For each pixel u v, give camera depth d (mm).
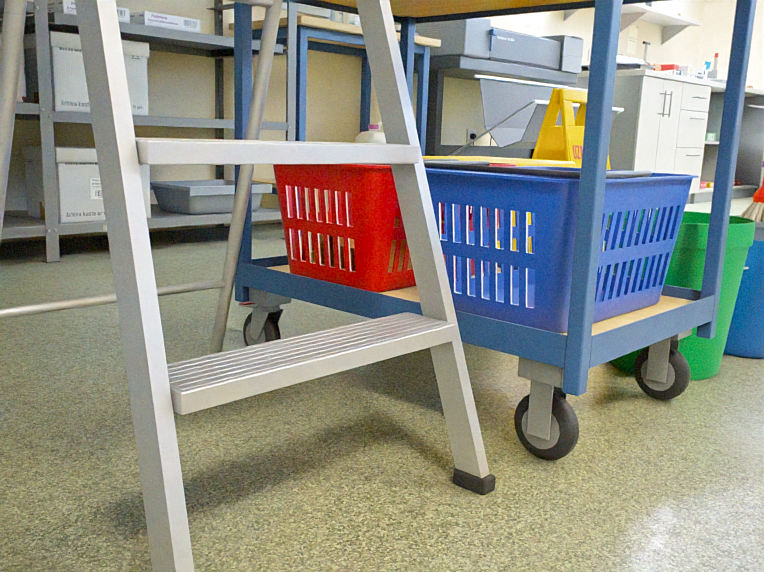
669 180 1241
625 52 6181
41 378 1405
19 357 1523
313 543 878
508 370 1551
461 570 835
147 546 860
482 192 1132
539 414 1105
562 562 858
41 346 1602
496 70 4110
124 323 721
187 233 3343
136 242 706
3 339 1643
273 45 1140
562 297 1097
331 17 3810
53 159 2496
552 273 1086
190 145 743
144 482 716
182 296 2113
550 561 859
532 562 856
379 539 891
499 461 1116
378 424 1240
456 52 3889
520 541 899
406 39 1743
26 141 2916
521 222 1098
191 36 2794
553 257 1078
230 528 904
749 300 1673
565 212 1053
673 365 1375
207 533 891
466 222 1165
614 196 1118
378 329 946
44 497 964
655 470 1107
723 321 1515
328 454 1118
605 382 1498
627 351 1123
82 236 3130
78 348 1597
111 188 720
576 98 2070
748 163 6982
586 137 982
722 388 1490
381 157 938
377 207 1302
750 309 1676
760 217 1847
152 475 706
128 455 1093
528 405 1123
